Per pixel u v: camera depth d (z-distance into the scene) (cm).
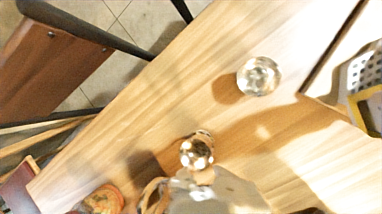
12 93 32.3
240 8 26.2
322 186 26.4
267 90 22.5
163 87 31.8
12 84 30.3
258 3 25.5
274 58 25.8
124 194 38.3
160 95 32.3
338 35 23.2
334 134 25.0
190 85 30.3
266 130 27.6
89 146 39.3
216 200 9.8
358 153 24.4
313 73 24.7
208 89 29.4
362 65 20.3
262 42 26.0
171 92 31.5
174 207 10.1
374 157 23.9
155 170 34.9
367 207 25.0
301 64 24.9
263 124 27.6
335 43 23.1
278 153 27.6
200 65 29.3
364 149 24.1
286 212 28.5
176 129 32.3
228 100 28.7
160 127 33.2
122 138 36.3
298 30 24.5
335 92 22.8
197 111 30.6
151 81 32.4
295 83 25.5
